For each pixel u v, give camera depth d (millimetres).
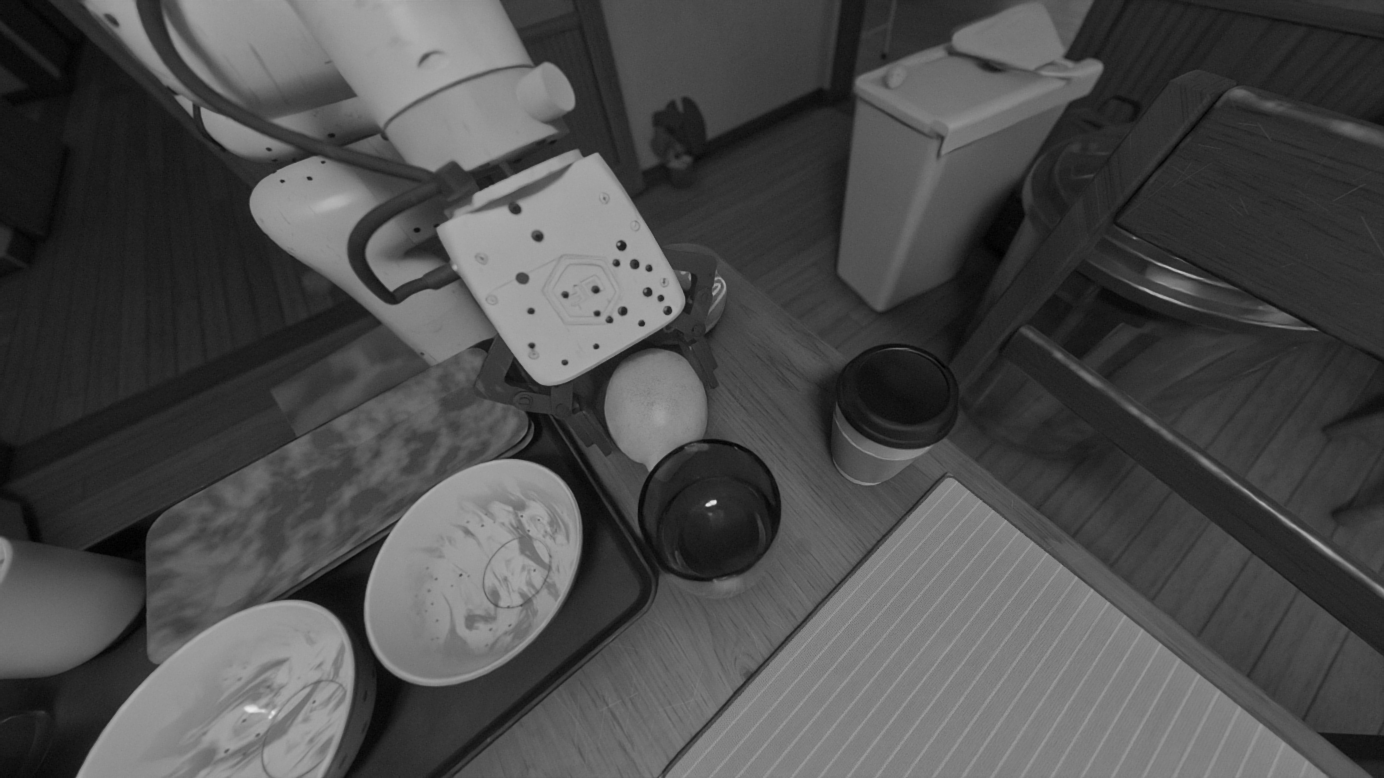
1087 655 250
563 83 193
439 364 362
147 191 2004
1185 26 1080
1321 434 1021
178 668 226
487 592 275
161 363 1393
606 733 246
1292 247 281
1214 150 294
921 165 907
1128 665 246
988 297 938
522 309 223
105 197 1996
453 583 271
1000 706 239
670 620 275
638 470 333
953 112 828
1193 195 310
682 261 271
